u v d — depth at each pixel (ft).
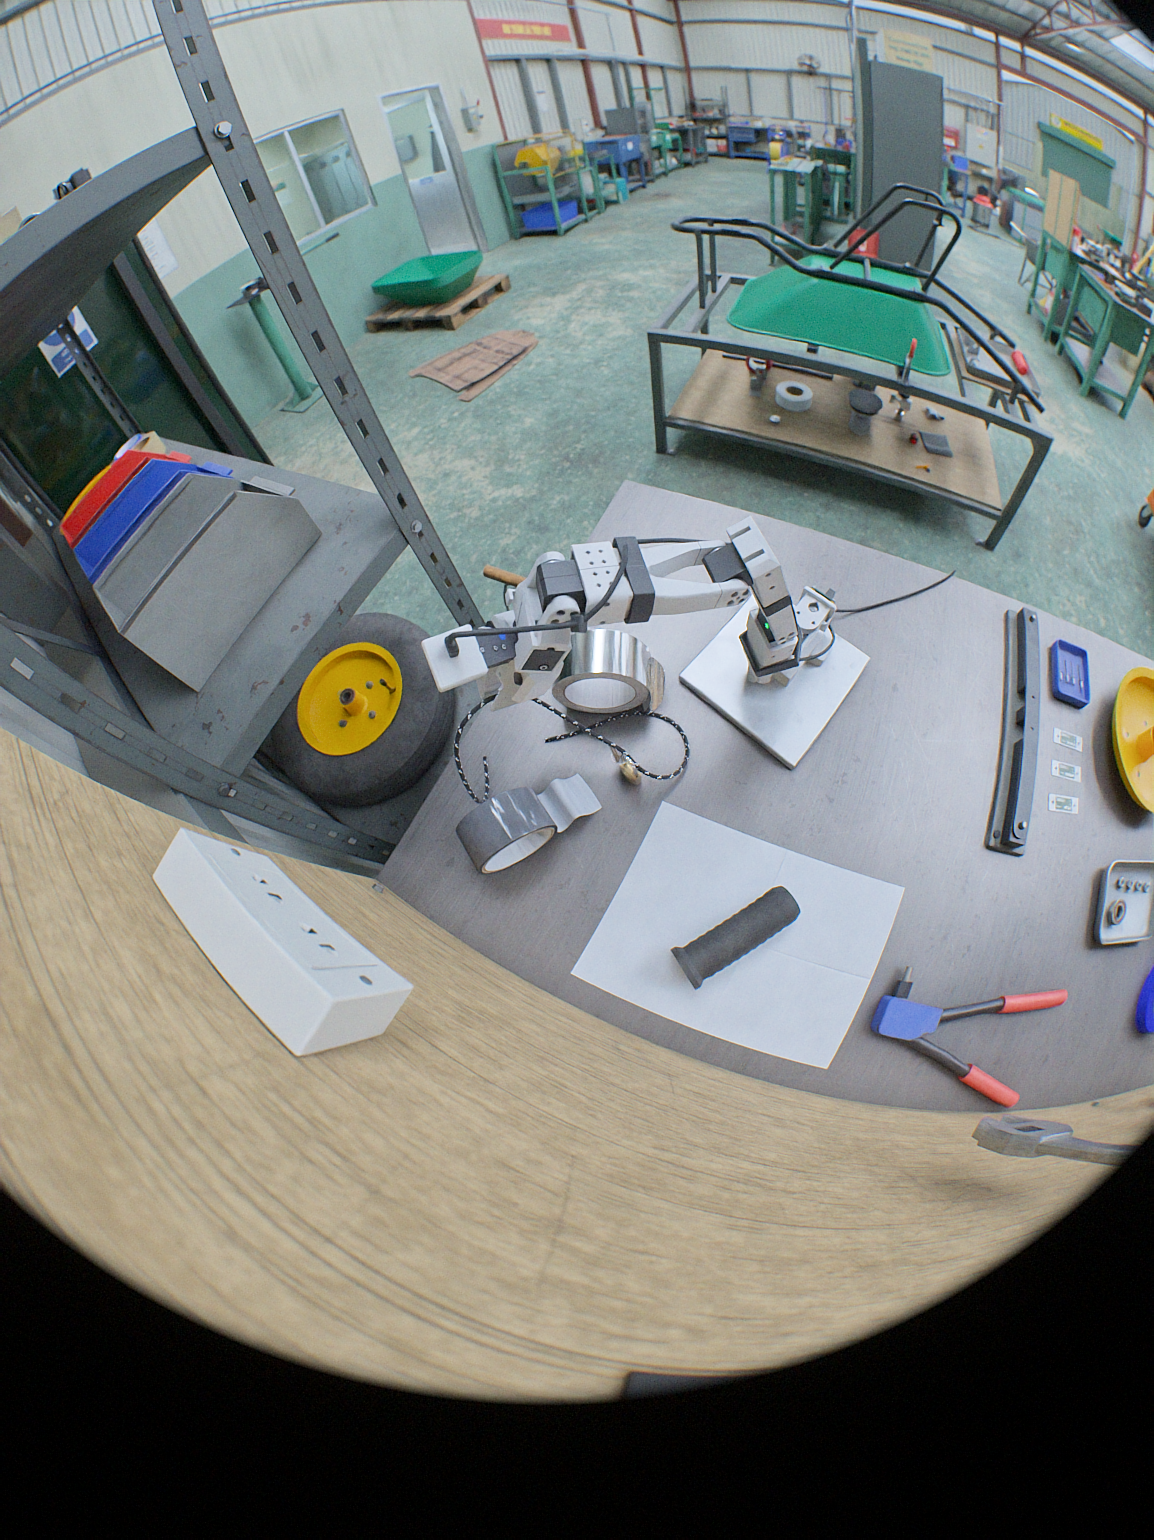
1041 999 0.691
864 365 7.457
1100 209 13.945
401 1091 0.427
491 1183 0.284
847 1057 0.925
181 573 1.352
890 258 7.268
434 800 1.804
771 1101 0.778
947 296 9.031
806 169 8.492
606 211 16.754
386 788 2.495
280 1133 0.229
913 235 6.556
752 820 1.531
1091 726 1.243
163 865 0.559
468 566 6.304
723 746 1.715
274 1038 0.395
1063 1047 0.507
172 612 1.351
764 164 23.238
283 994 0.436
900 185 3.517
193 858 0.564
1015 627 1.609
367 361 11.139
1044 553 4.522
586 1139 0.457
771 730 1.663
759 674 1.604
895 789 1.445
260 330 9.740
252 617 1.657
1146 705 1.123
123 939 0.358
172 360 3.550
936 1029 0.862
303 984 0.444
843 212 13.433
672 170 22.792
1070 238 4.932
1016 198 11.636
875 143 5.488
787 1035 1.045
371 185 10.385
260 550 1.616
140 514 1.595
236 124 0.688
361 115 8.866
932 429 5.385
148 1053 0.218
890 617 1.843
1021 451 5.587
